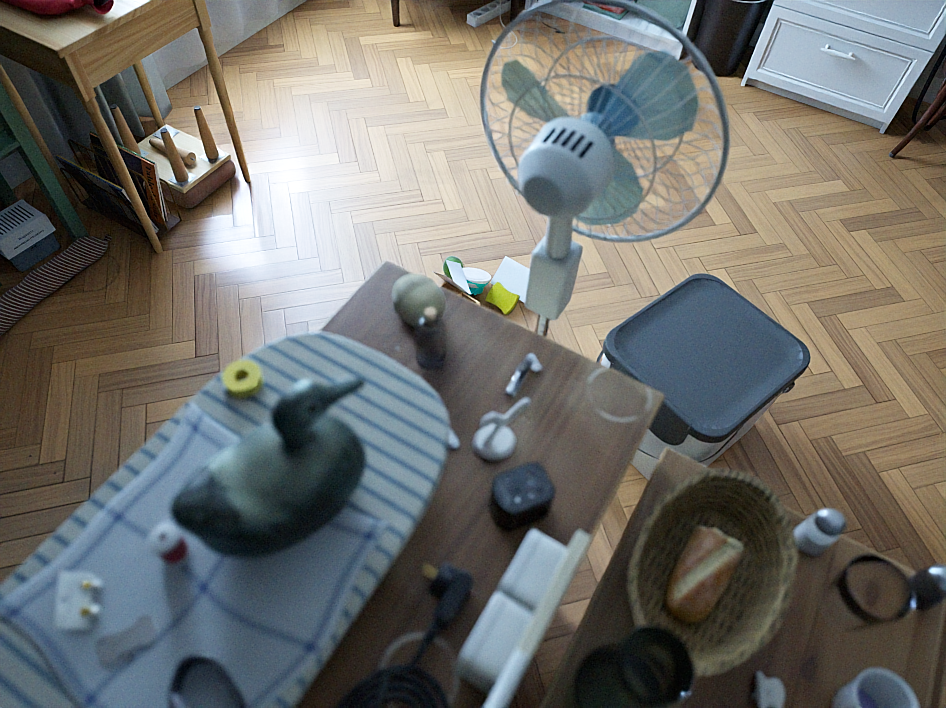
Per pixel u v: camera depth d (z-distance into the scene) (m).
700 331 1.620
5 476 1.681
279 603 0.626
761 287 2.164
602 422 0.857
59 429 1.763
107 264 2.105
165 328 1.969
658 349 1.583
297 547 0.657
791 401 1.911
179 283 2.072
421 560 0.744
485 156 2.493
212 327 1.979
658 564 0.859
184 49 2.649
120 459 1.720
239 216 2.254
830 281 2.193
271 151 2.458
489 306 2.070
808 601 0.845
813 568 0.870
